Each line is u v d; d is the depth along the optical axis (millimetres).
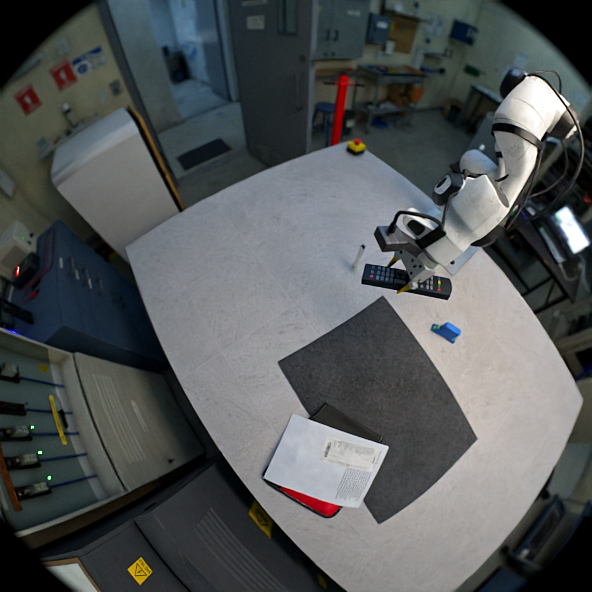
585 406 761
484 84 2257
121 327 1044
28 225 1022
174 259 819
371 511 504
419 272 419
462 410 613
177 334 709
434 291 452
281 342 707
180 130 2627
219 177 2131
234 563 332
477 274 815
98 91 905
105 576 130
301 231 868
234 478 706
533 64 1303
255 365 679
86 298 829
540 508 884
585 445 1026
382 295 766
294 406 635
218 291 769
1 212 731
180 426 1115
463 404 624
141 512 311
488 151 1687
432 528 464
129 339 1063
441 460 554
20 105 540
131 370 1008
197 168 2210
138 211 1172
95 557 146
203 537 337
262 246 839
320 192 955
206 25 1882
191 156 2306
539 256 950
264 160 2170
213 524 402
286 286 778
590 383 714
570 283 873
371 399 638
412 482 533
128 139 812
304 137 1535
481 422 595
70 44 487
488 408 612
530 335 710
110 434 596
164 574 218
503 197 272
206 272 797
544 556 521
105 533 207
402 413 619
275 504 520
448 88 2812
